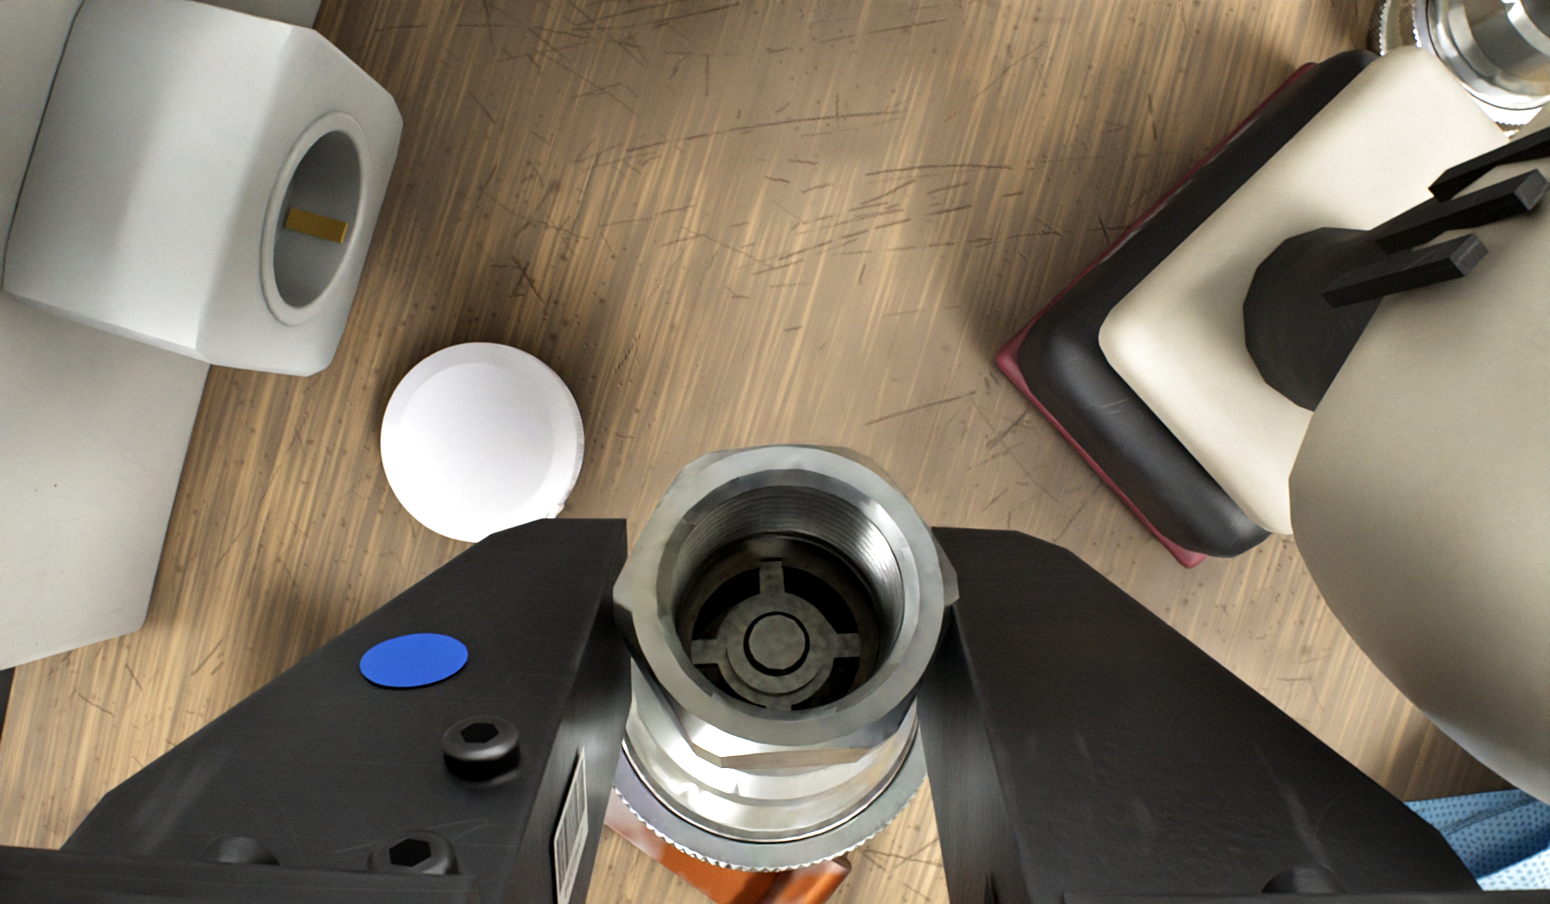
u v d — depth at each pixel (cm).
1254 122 27.2
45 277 21.2
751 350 30.7
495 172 30.7
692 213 30.6
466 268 30.8
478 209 30.7
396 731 9.6
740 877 30.8
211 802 8.6
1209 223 23.6
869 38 30.3
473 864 8.0
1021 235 30.4
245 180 21.0
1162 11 30.1
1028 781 9.1
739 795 14.5
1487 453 8.3
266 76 20.8
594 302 30.7
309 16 30.0
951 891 11.2
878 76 30.3
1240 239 23.0
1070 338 26.1
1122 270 26.2
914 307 30.5
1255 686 30.7
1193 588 30.6
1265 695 30.7
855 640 14.7
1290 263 21.0
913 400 30.6
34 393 23.4
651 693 14.6
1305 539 10.7
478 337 30.9
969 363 30.6
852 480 12.3
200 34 20.9
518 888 8.2
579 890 10.9
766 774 14.0
